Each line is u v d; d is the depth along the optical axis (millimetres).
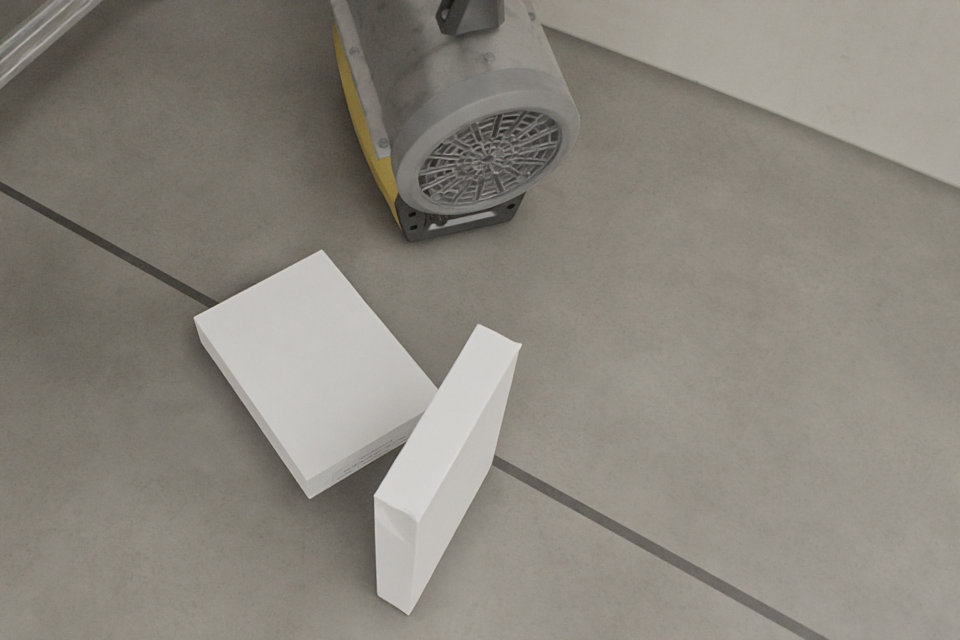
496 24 1121
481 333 948
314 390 1197
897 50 1279
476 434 941
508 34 1121
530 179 1247
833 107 1403
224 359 1230
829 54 1343
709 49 1456
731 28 1407
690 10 1425
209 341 1250
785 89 1429
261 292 1283
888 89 1328
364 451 1164
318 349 1229
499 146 1253
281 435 1167
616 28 1527
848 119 1402
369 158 1366
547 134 1166
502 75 1086
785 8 1332
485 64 1098
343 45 1258
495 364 932
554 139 1201
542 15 1593
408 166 1151
